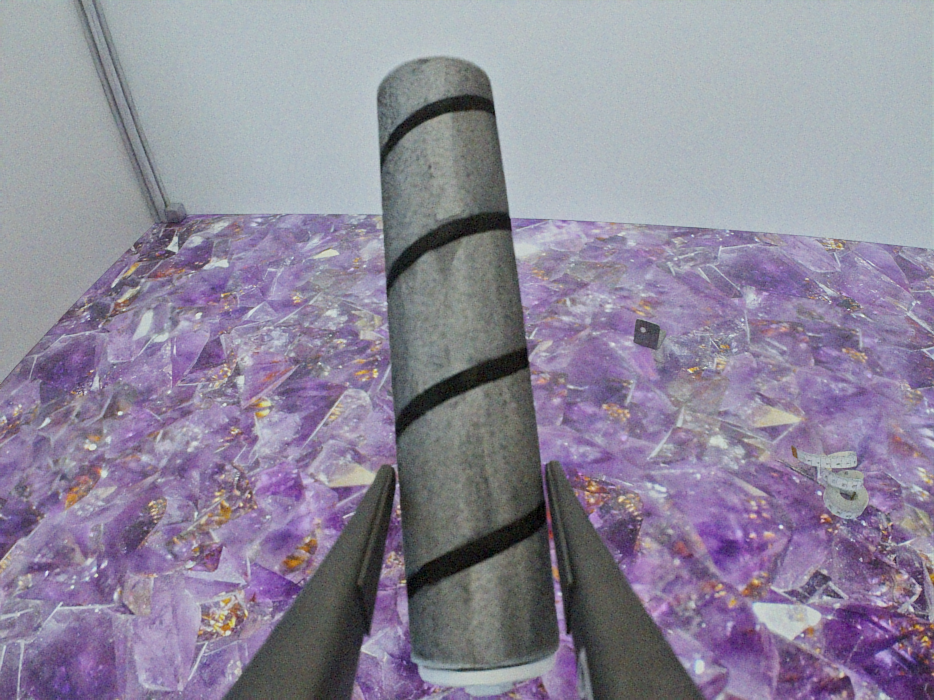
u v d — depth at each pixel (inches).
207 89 37.22
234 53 35.19
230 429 27.73
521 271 34.51
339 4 32.00
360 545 6.37
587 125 33.73
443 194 8.40
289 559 22.45
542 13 30.13
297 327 32.82
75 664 19.58
